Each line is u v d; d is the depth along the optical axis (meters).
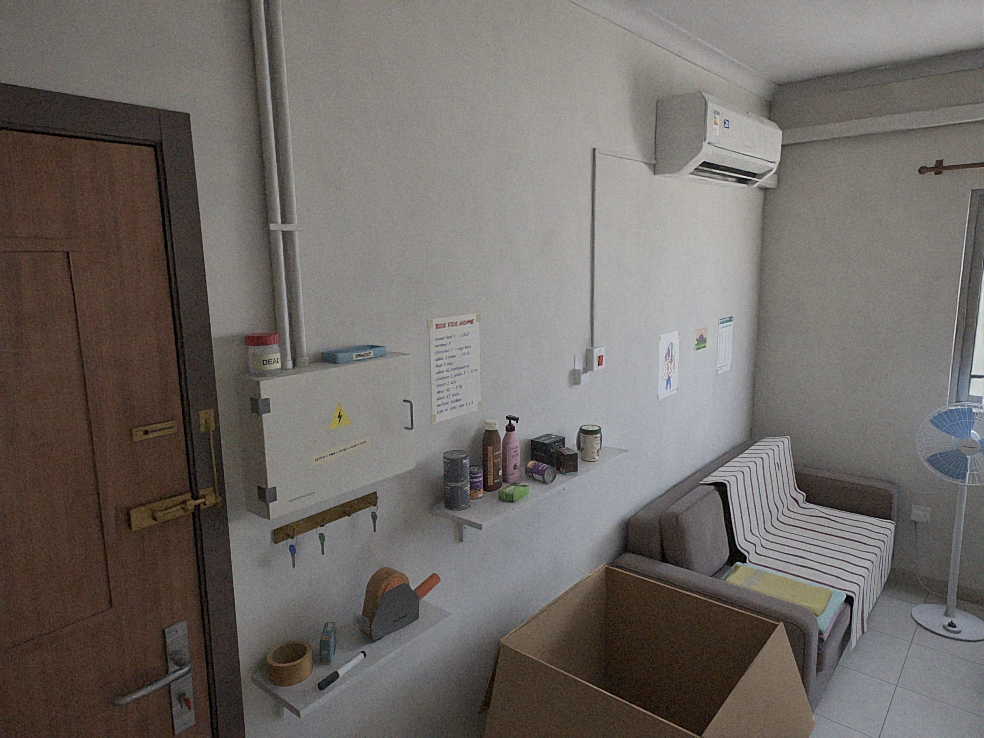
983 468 3.332
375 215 1.619
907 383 3.484
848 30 2.742
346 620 1.673
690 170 2.710
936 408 3.419
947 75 3.205
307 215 1.470
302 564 1.551
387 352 1.660
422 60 1.690
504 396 2.090
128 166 1.183
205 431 1.327
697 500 2.814
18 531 1.109
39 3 1.063
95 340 1.168
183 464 1.310
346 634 1.619
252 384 1.333
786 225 3.750
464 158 1.844
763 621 1.990
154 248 1.229
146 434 1.246
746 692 1.698
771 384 3.927
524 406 2.179
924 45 2.987
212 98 1.284
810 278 3.709
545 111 2.113
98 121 1.131
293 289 1.435
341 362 1.496
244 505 1.419
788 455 3.623
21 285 1.078
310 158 1.463
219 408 1.354
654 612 2.231
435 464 1.872
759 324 3.922
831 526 3.322
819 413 3.780
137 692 1.231
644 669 2.290
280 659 1.499
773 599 2.353
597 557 2.669
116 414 1.206
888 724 2.586
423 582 1.726
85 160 1.131
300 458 1.409
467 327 1.920
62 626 1.174
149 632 1.293
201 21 1.256
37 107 1.064
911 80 3.296
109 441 1.201
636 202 2.636
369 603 1.595
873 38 2.859
